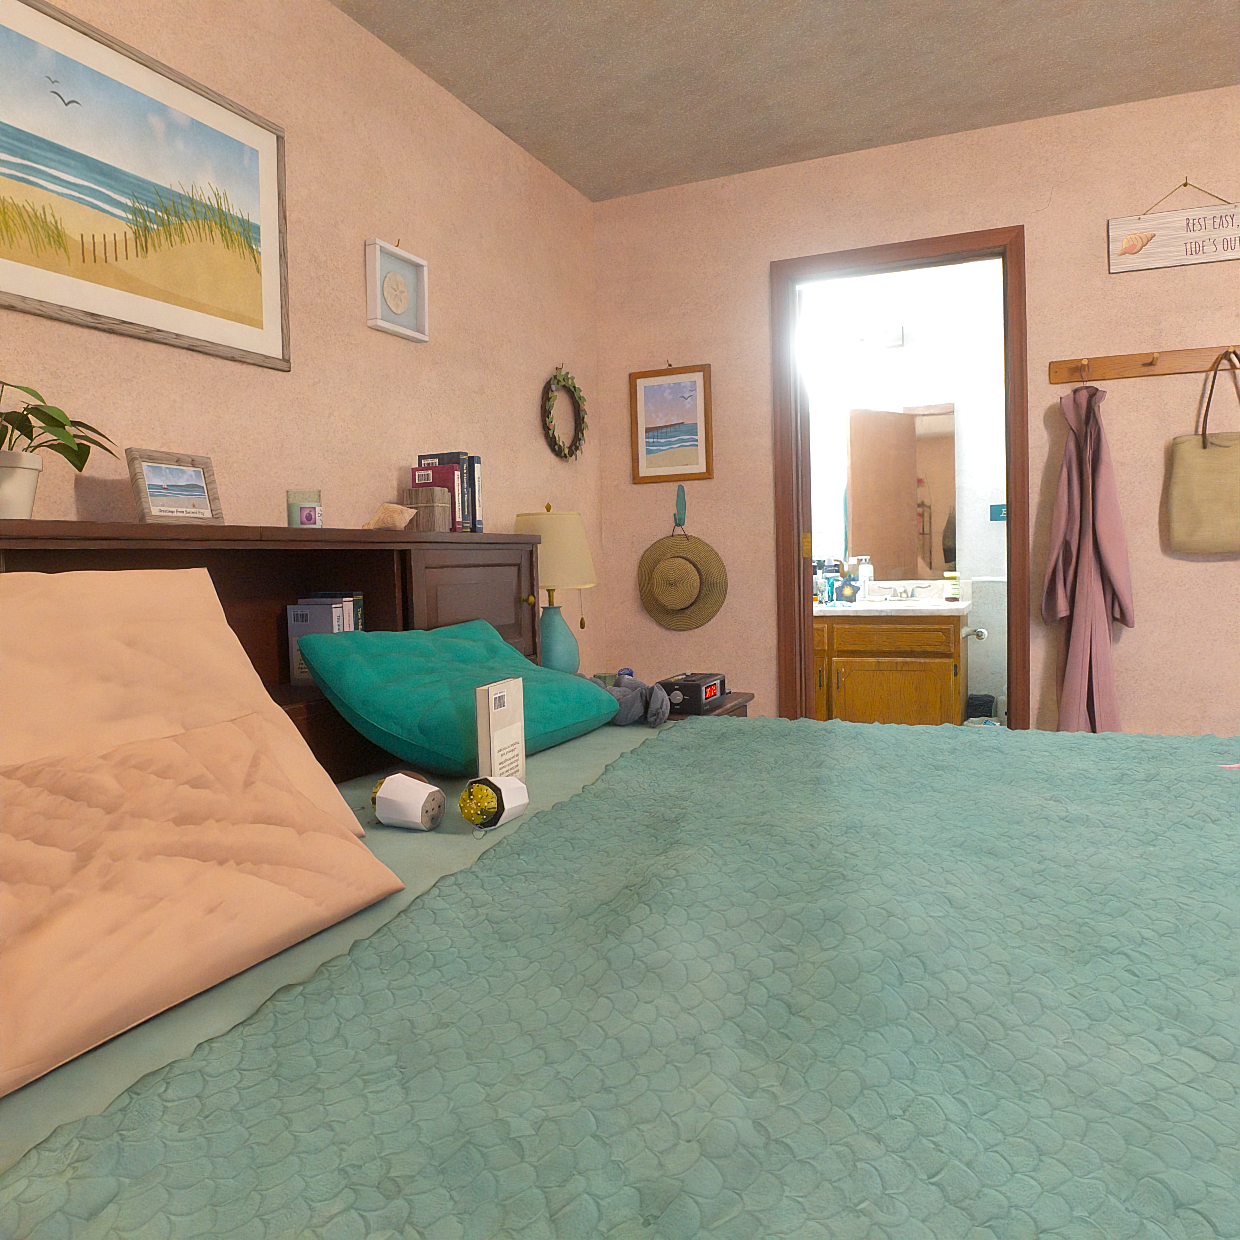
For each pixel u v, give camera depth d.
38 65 1.515
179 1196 0.540
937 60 2.533
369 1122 0.620
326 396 2.202
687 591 3.353
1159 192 2.757
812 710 3.458
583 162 3.170
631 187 3.399
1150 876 1.041
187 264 1.811
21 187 1.496
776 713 3.364
